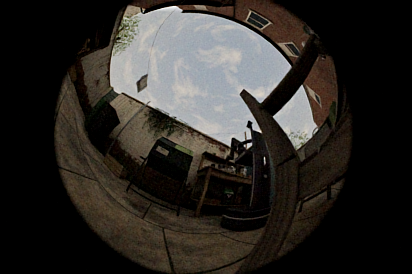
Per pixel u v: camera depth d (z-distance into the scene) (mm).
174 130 2084
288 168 81
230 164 2088
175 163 1007
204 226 453
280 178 87
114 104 1534
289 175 72
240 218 409
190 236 212
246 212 431
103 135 831
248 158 994
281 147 117
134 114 1664
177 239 136
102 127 757
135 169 1205
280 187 75
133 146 1416
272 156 130
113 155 1039
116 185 407
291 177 65
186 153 1140
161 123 2027
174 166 989
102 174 284
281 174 89
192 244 110
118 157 1100
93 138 503
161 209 622
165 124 2023
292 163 77
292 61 1298
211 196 1532
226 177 1333
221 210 1371
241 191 1842
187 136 2151
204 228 400
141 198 621
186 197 1344
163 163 968
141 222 158
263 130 188
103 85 1123
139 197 610
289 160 88
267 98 199
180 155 1094
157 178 1334
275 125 152
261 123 205
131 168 1167
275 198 69
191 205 1267
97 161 354
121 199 255
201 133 2342
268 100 196
